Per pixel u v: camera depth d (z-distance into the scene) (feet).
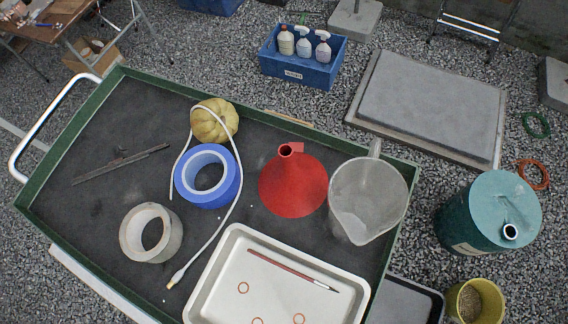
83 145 1.954
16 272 4.251
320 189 1.608
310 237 1.552
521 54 5.371
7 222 4.689
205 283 1.388
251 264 1.505
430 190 4.342
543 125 4.643
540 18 4.678
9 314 3.936
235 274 1.488
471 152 4.274
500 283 3.646
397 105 4.740
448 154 4.407
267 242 1.435
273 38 5.451
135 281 1.515
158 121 1.976
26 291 4.098
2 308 3.977
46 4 3.706
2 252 4.442
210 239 1.576
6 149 5.478
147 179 1.786
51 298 4.032
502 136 4.457
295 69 5.058
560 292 3.466
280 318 1.378
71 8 3.510
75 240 1.644
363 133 4.843
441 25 5.851
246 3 6.681
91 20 7.155
